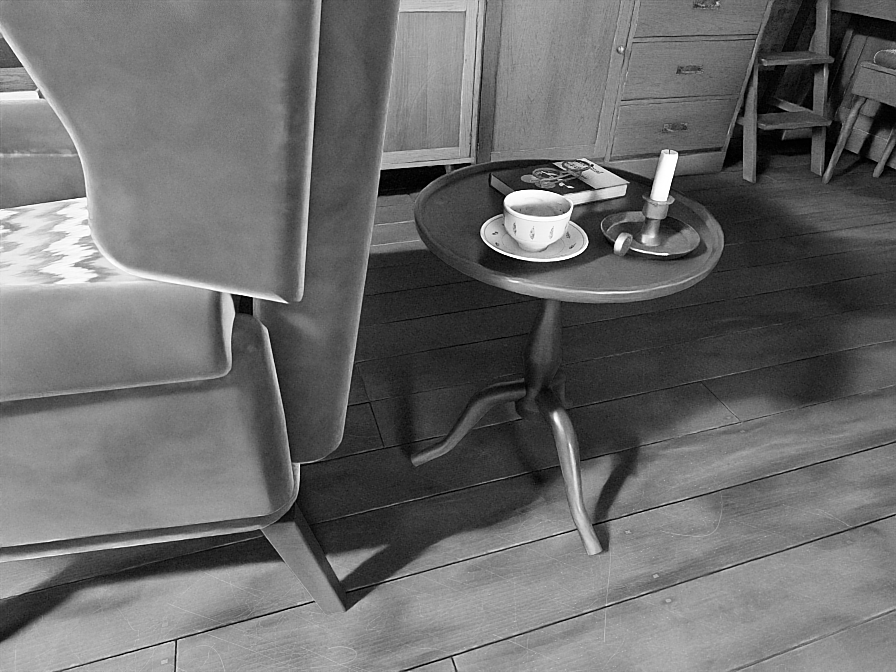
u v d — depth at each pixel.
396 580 1.025
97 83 0.460
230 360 0.597
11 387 0.545
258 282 0.559
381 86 0.536
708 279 1.902
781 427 1.365
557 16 2.086
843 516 1.168
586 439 1.312
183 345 0.556
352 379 1.447
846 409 1.422
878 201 2.477
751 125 2.547
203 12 0.429
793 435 1.345
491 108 2.192
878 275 1.963
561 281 0.751
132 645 0.922
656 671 0.918
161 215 0.523
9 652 0.907
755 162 2.577
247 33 0.436
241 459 0.677
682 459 1.274
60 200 1.078
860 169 2.785
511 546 1.088
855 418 1.398
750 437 1.335
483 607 0.991
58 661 0.899
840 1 2.586
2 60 1.967
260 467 0.693
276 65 0.449
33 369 0.537
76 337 0.538
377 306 1.709
